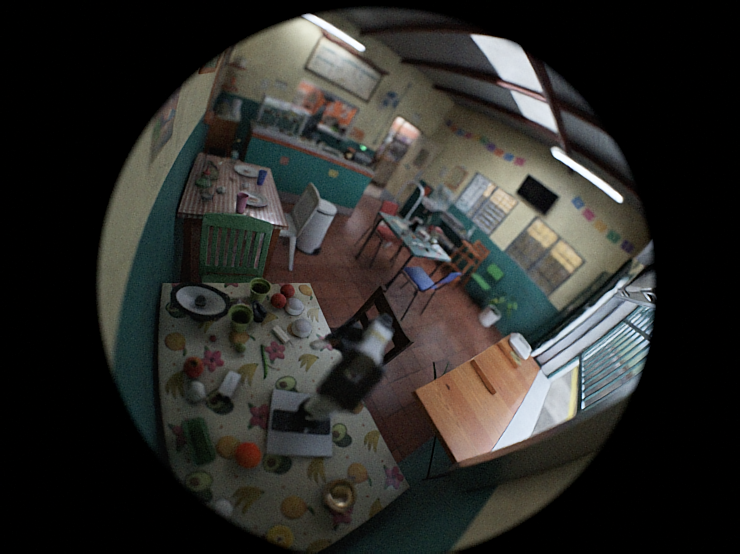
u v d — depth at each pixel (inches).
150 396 17.17
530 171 135.02
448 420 29.27
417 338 100.54
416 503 24.10
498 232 156.39
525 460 16.56
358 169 132.15
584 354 49.87
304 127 122.01
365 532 20.90
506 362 50.45
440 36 73.18
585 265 112.05
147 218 18.67
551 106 62.49
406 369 83.49
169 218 32.86
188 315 27.53
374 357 17.85
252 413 24.06
